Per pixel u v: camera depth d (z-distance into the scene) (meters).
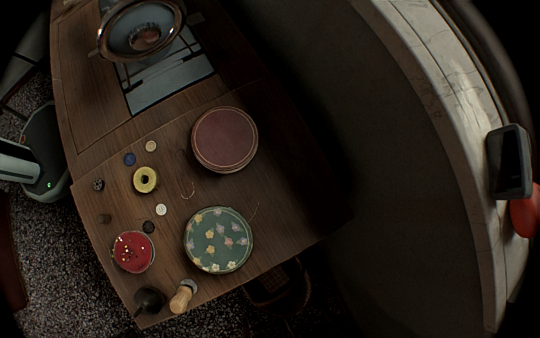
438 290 0.336
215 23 0.454
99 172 0.387
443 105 0.176
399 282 0.480
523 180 0.125
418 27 0.181
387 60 0.245
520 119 0.179
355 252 0.674
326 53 0.350
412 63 0.185
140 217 0.390
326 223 0.420
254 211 0.410
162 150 0.403
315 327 1.166
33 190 0.841
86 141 0.407
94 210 0.381
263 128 0.423
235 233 0.359
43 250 1.038
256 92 0.427
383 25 0.187
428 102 0.193
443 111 0.179
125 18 0.223
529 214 0.134
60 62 0.415
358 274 0.733
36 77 1.107
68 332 1.002
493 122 0.184
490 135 0.168
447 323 0.326
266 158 0.419
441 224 0.284
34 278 1.006
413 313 0.459
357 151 0.426
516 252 0.176
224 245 0.356
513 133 0.135
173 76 0.431
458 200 0.236
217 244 0.355
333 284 1.126
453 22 0.182
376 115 0.325
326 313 0.892
